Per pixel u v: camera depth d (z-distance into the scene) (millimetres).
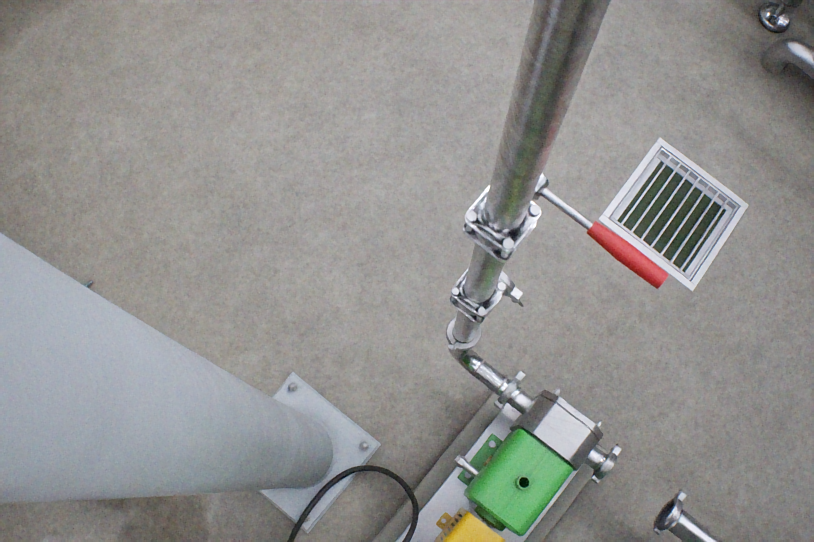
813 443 1757
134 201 1915
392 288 1858
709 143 1963
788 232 1899
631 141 1961
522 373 1566
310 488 1720
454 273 1868
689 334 1830
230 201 1914
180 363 626
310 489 1720
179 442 605
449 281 1863
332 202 1914
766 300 1852
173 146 1954
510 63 2018
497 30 2045
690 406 1784
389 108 1981
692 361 1812
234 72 2010
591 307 1847
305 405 1770
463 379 1802
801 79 2020
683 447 1758
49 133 1967
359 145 1954
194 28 2049
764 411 1779
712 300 1852
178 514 1715
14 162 1946
